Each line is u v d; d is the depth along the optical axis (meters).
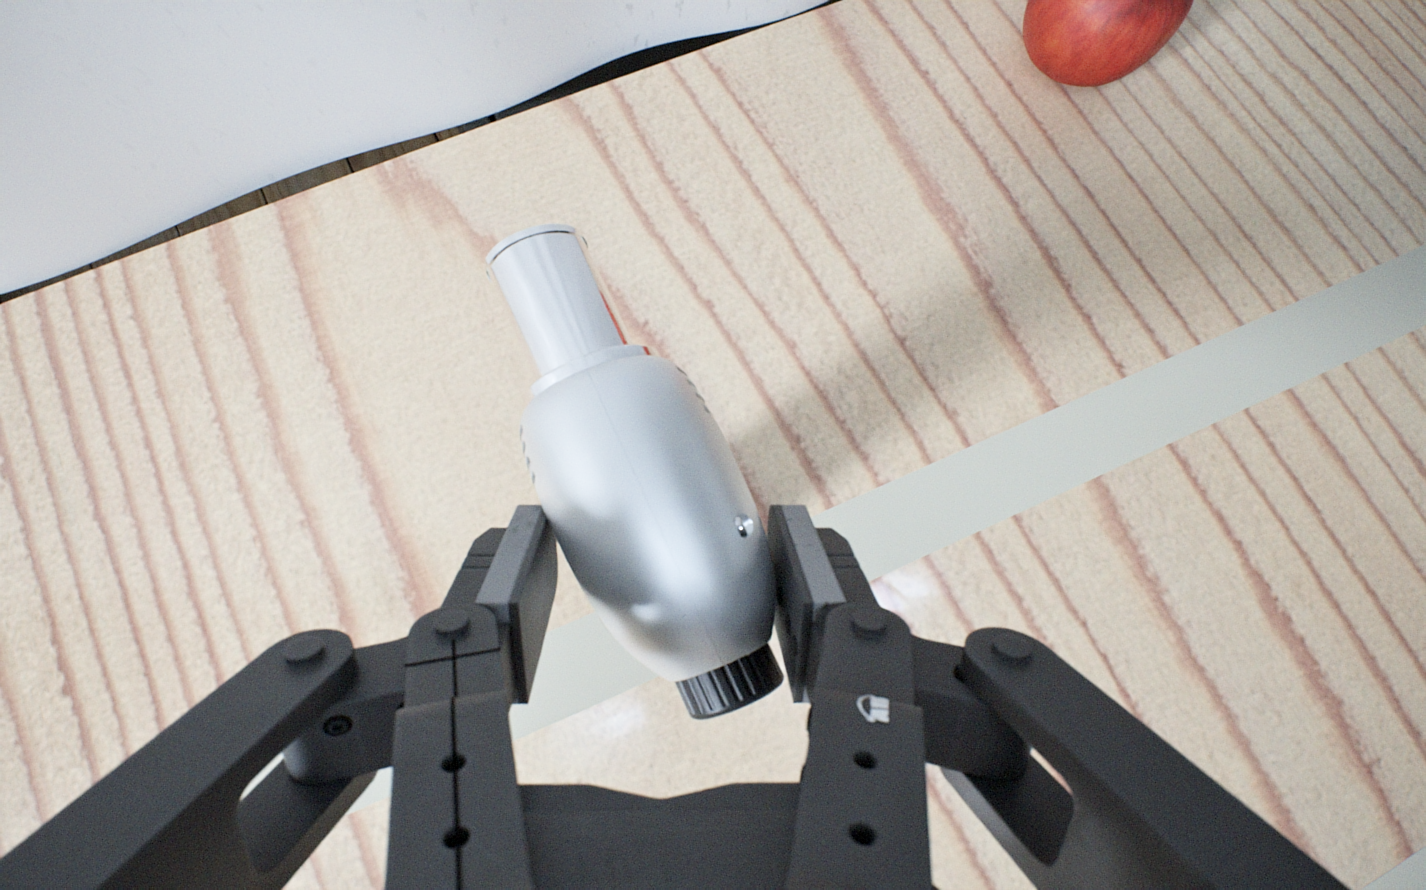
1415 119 0.322
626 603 0.119
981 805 0.095
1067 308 0.299
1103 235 0.308
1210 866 0.065
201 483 0.285
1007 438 0.285
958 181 0.316
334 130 0.307
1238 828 0.069
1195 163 0.317
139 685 0.265
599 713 0.260
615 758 0.256
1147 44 0.286
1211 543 0.273
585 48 0.321
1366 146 0.318
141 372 0.299
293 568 0.276
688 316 0.301
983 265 0.305
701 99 0.330
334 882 0.247
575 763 0.256
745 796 0.075
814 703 0.079
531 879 0.059
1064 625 0.266
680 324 0.300
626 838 0.069
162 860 0.068
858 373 0.293
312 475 0.286
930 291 0.302
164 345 0.302
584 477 0.121
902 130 0.324
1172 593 0.268
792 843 0.068
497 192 0.318
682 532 0.117
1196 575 0.270
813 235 0.310
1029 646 0.094
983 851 0.246
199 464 0.288
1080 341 0.295
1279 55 0.332
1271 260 0.304
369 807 0.253
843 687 0.088
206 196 0.312
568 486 0.123
